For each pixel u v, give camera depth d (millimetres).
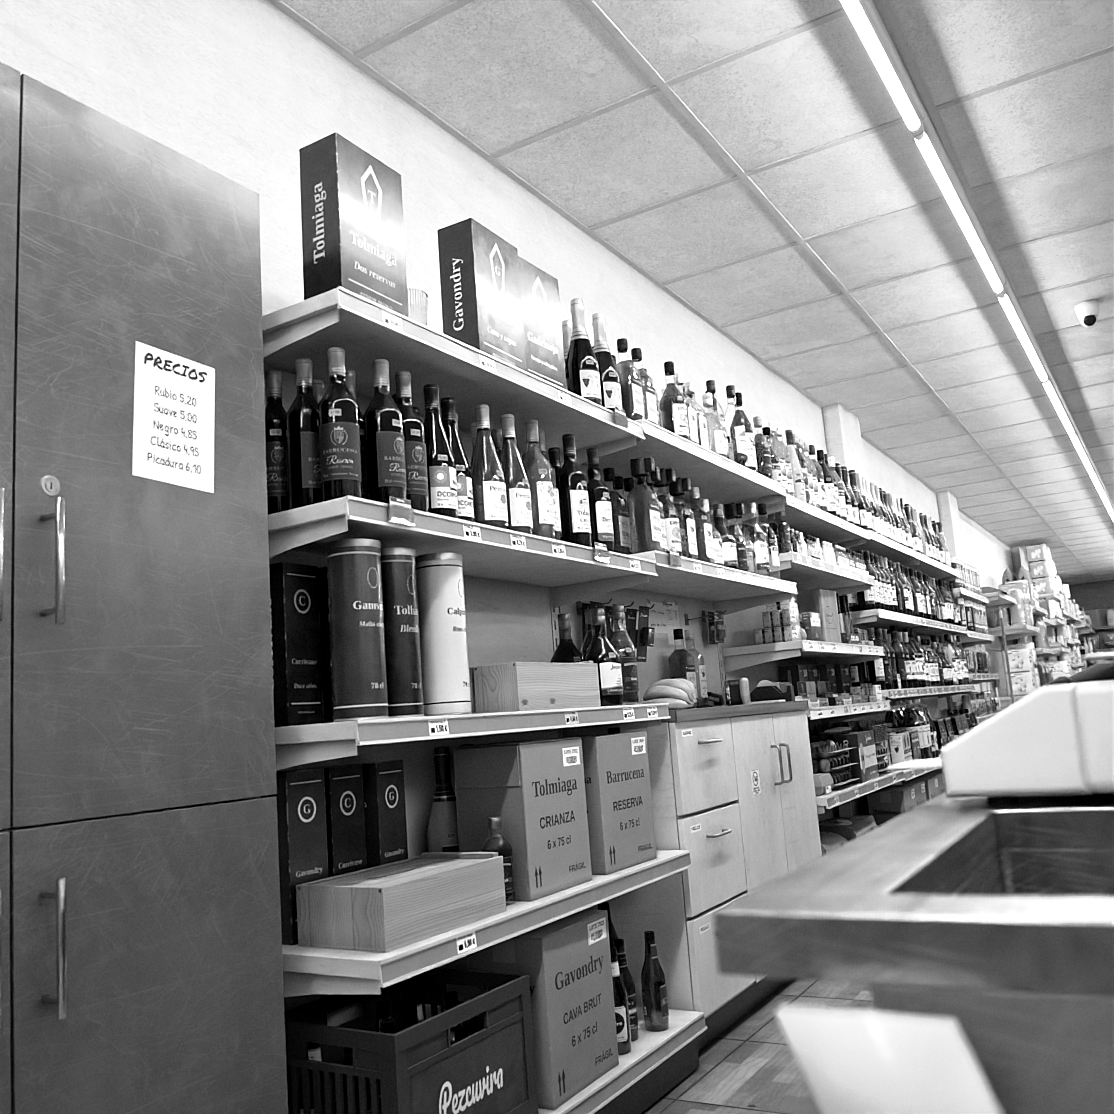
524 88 2762
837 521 4400
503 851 2030
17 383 1359
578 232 3560
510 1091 1880
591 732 2787
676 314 4234
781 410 5290
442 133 2903
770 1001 3087
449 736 1877
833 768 3901
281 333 1886
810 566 3950
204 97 2132
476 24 2491
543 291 2551
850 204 3550
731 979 2794
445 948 1748
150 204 1594
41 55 1804
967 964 427
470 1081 1787
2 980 1226
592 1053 2130
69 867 1322
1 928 1193
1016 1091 412
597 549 2464
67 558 1386
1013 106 3007
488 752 2126
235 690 1601
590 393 2638
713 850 2815
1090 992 402
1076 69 2842
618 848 2372
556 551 2314
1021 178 3444
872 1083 411
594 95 2817
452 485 2053
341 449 1813
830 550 4331
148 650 1475
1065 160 3335
